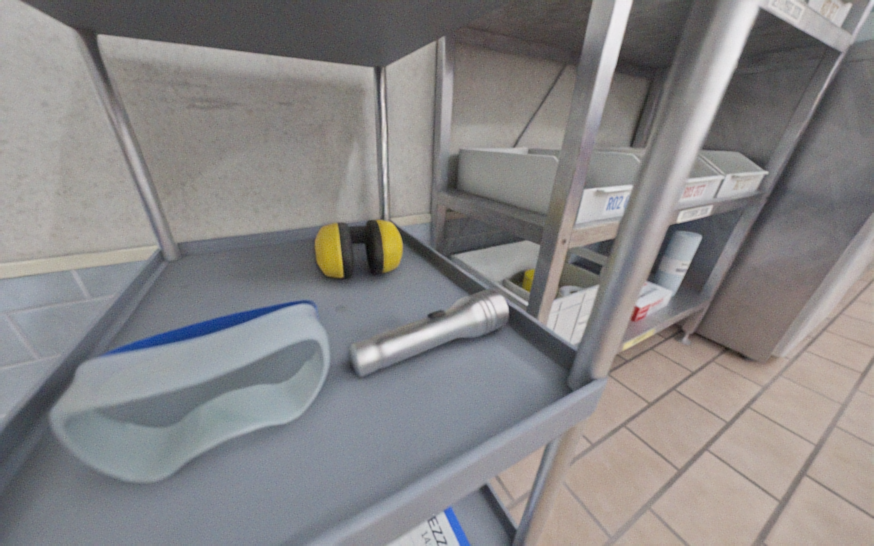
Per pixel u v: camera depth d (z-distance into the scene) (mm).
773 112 796
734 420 740
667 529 531
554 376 253
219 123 493
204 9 277
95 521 154
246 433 201
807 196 770
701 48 136
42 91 393
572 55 765
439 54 598
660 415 750
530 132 814
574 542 512
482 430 206
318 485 172
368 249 414
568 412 207
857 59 671
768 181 773
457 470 162
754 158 842
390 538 155
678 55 146
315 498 166
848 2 591
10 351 478
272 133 533
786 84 768
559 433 216
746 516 551
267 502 164
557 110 828
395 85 599
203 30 335
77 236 466
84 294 494
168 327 308
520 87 741
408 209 729
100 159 444
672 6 499
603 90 346
